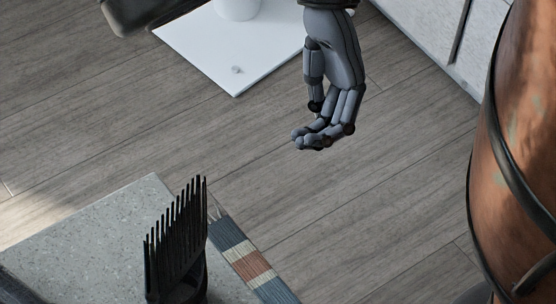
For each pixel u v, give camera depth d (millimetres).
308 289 2046
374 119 2324
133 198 1040
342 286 2057
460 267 2106
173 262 879
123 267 990
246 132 2273
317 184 2203
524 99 745
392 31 2496
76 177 2164
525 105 744
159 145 2232
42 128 2234
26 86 2302
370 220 2158
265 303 2015
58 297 965
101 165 2188
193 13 2462
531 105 735
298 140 952
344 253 2104
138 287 979
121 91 2315
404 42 2477
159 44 2410
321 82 978
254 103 2325
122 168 2187
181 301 973
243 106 2317
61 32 2409
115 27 638
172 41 2402
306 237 2120
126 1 618
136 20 621
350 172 2229
